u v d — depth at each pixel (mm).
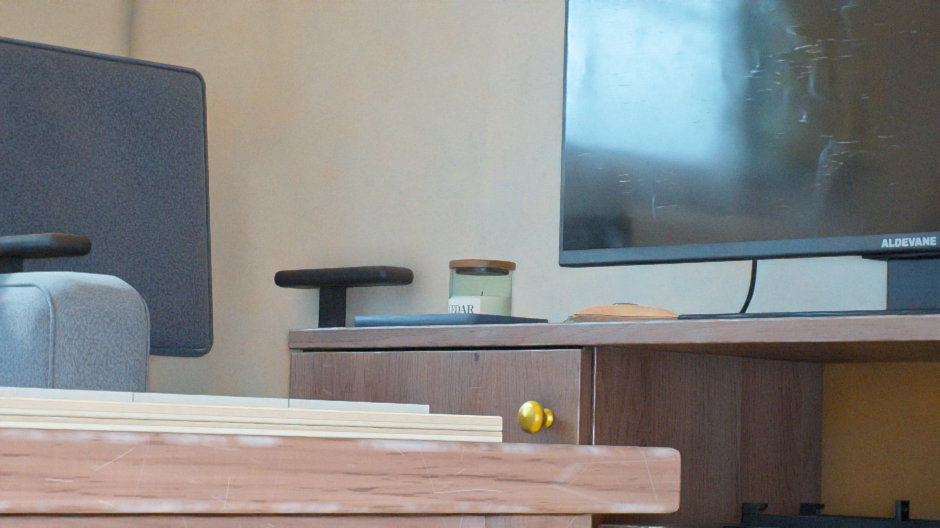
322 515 806
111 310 2673
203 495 725
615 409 2528
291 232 3592
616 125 2701
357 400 2735
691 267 3039
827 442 2772
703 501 2625
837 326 2268
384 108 3467
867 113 2458
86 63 3430
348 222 3504
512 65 3290
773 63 2549
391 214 3440
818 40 2509
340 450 764
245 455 737
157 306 3444
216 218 3721
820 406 2778
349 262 3496
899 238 2420
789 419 2737
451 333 2635
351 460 767
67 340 2633
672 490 878
